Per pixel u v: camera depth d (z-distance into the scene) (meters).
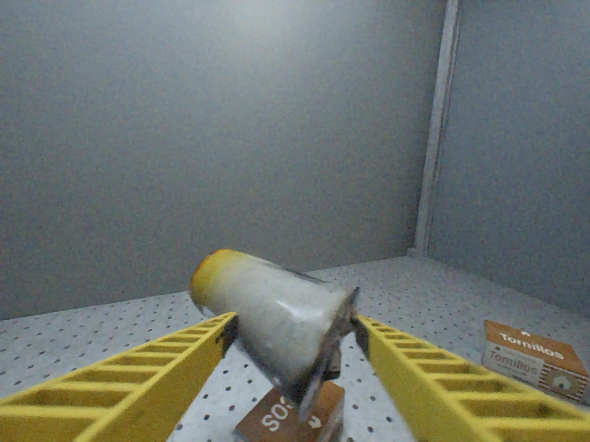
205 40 0.416
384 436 0.228
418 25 0.593
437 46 0.631
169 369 0.077
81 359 0.307
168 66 0.401
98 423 0.051
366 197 0.632
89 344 0.333
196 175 0.452
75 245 0.397
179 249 0.466
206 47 0.418
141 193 0.421
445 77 0.626
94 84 0.368
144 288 0.453
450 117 0.649
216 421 0.237
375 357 0.120
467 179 0.617
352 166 0.594
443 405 0.064
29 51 0.333
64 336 0.347
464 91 0.612
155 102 0.404
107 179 0.397
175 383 0.080
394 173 0.656
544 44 0.470
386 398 0.267
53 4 0.334
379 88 0.582
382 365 0.110
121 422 0.055
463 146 0.622
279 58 0.472
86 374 0.075
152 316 0.400
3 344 0.328
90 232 0.402
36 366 0.294
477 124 0.588
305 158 0.538
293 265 0.580
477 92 0.585
